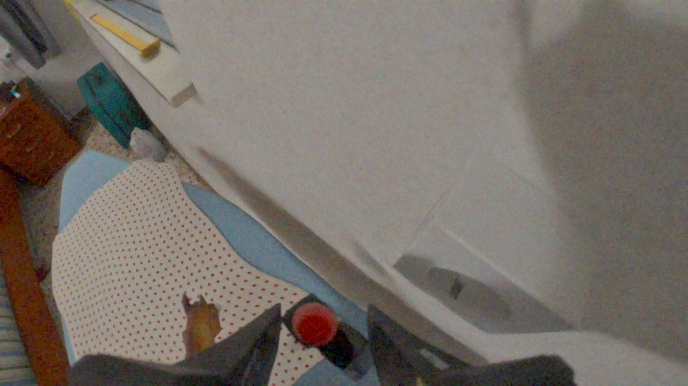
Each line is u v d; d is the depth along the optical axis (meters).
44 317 0.701
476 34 0.063
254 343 0.076
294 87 0.146
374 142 0.136
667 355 0.072
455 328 0.279
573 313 0.063
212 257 0.315
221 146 0.399
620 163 0.054
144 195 0.351
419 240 0.092
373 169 0.155
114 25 0.366
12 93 0.922
